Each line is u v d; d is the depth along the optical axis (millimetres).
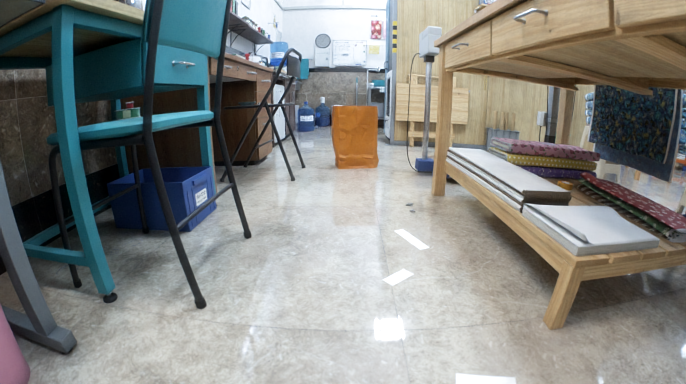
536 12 517
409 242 1053
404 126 3200
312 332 626
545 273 829
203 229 1117
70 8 412
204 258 907
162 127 607
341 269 881
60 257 598
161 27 503
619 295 676
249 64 1772
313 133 4296
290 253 965
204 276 809
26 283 388
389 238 1082
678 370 380
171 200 1046
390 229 1157
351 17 4960
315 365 537
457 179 1330
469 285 794
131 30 652
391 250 996
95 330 534
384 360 552
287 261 916
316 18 4959
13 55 549
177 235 619
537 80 1272
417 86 2982
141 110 1318
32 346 427
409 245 1031
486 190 1009
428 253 976
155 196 1040
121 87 756
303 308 705
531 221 729
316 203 1428
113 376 431
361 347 587
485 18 800
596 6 363
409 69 2994
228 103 2057
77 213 549
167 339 558
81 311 582
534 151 1189
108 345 502
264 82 2204
